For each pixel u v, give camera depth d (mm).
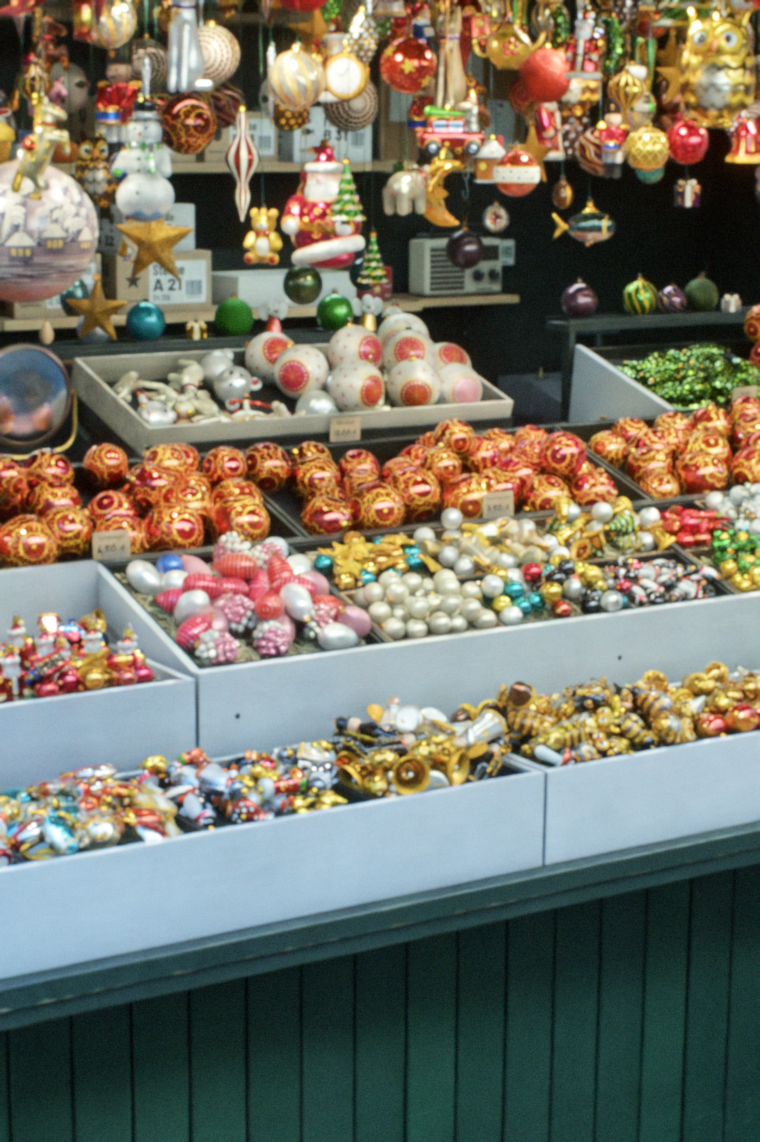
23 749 2536
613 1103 3104
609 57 3520
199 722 2658
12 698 2580
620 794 2683
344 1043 2841
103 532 2856
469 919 2568
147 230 2751
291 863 2447
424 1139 2935
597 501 3291
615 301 6008
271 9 3315
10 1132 2610
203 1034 2726
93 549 2851
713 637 3068
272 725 2712
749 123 3221
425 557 3037
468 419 3457
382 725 2701
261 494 3119
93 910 2325
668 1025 3135
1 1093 2591
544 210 5836
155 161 2540
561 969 3013
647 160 3115
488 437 3356
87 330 2937
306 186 2892
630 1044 3103
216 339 3491
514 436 3447
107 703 2583
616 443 3466
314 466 3168
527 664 2904
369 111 3162
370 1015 2856
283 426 3280
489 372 5827
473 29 2956
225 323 3513
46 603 2807
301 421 3292
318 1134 2842
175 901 2376
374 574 2955
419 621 2840
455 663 2843
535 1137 3036
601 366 3788
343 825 2475
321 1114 2840
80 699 2564
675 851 2712
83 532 2897
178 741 2642
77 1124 2652
